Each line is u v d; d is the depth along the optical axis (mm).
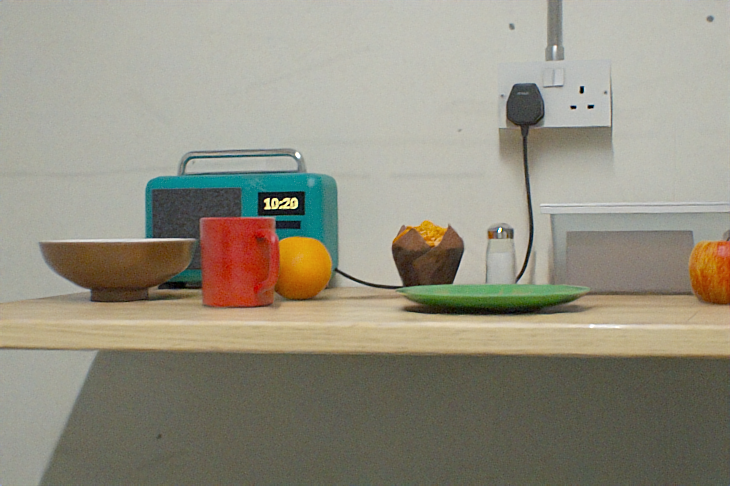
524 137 1666
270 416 1809
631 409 1707
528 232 1731
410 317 1211
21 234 1882
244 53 1808
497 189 1739
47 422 1879
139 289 1508
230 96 1814
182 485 1837
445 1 1749
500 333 1138
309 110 1790
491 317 1202
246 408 1816
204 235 1374
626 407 1708
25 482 1887
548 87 1675
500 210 1738
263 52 1803
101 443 1862
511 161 1734
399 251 1510
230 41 1812
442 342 1149
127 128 1846
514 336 1135
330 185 1696
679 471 1695
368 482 1782
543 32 1723
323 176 1688
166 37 1832
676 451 1696
